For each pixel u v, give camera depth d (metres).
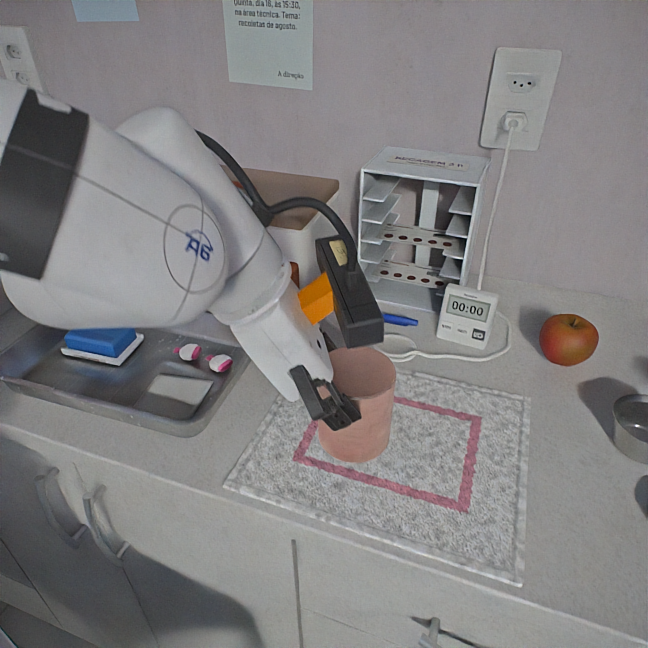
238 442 0.555
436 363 0.662
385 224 0.770
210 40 0.797
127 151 0.219
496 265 0.841
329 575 0.550
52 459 0.633
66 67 0.917
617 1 0.602
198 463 0.532
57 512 0.730
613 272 0.781
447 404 0.596
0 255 0.185
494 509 0.482
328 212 0.364
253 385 0.629
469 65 0.693
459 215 0.720
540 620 0.423
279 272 0.392
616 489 0.504
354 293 0.398
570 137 0.699
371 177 0.712
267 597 0.640
